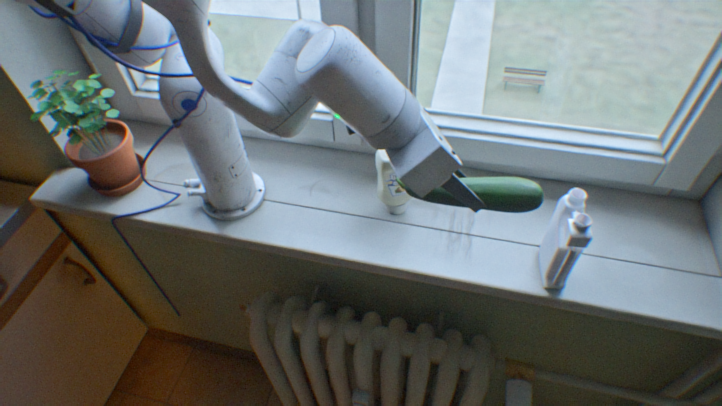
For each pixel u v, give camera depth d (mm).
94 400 1425
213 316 1455
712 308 718
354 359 975
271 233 856
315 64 444
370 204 891
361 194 909
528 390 892
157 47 631
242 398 1566
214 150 769
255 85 511
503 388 1308
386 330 982
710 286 743
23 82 854
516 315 999
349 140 933
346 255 816
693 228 818
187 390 1592
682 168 785
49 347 1223
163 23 644
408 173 509
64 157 980
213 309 1411
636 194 875
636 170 812
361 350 964
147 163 997
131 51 623
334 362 987
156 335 1706
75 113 846
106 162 861
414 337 969
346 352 1186
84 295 1317
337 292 1126
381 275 1015
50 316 1211
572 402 1263
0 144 1005
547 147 827
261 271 1144
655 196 870
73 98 782
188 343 1681
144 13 617
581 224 637
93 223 1178
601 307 731
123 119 1102
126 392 1598
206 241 1099
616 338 968
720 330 697
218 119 732
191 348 1692
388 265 799
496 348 1137
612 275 765
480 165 928
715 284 745
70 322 1281
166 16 477
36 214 1122
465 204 612
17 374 1139
